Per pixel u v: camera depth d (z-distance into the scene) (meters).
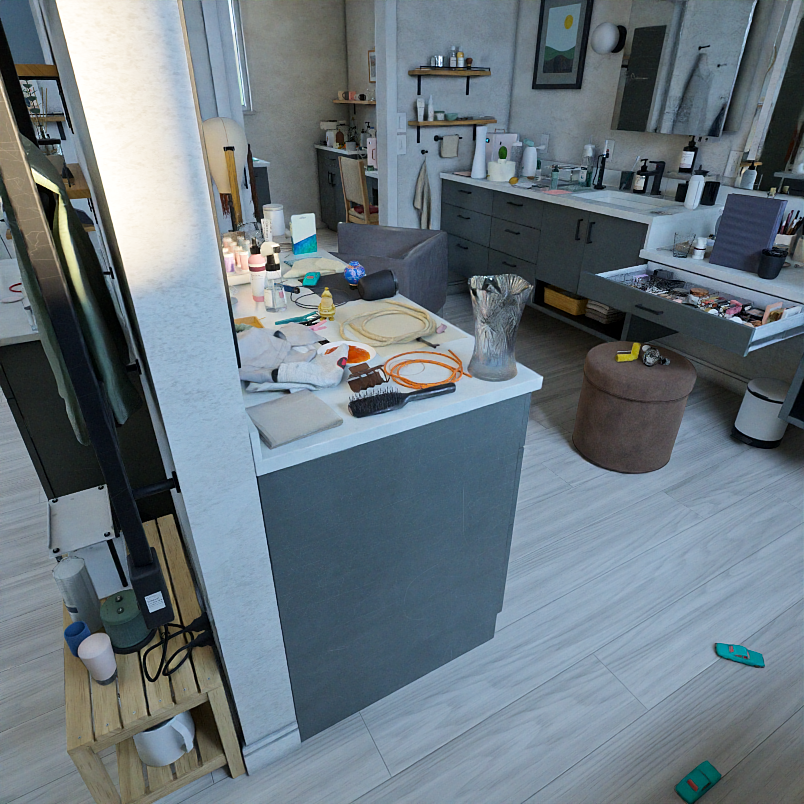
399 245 3.065
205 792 1.252
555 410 2.750
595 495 2.173
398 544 1.202
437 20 3.341
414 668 1.460
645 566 1.849
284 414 1.018
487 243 3.562
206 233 0.725
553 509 2.100
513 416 1.208
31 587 1.767
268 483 0.954
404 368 1.235
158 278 0.720
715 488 2.212
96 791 1.071
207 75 2.875
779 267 2.113
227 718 1.170
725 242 2.277
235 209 2.256
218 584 0.997
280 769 1.294
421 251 2.683
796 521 2.043
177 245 0.714
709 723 1.390
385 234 3.112
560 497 2.162
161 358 0.767
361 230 3.173
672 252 2.511
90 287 0.797
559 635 1.614
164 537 1.464
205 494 0.900
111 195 0.653
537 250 3.177
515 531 1.995
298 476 0.980
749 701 1.440
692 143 2.706
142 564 0.927
